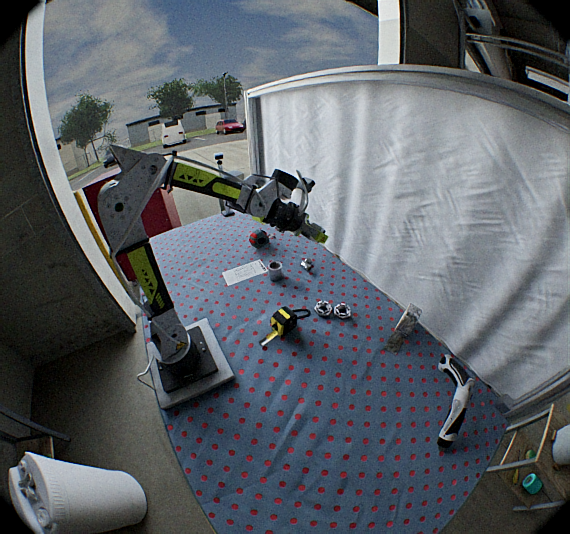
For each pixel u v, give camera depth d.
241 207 0.384
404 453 0.287
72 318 1.031
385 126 0.406
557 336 0.178
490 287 0.326
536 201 0.186
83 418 0.769
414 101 0.308
